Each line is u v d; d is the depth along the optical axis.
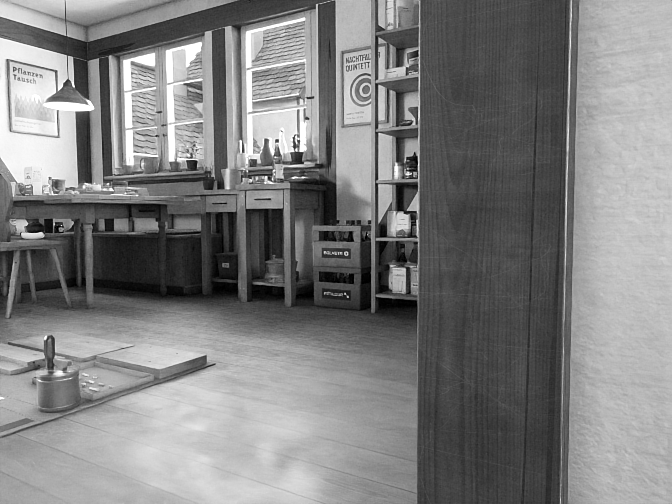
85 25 5.143
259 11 4.090
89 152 5.244
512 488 0.732
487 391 0.742
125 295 4.132
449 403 0.772
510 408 0.727
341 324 3.007
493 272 0.728
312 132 3.973
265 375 2.066
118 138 5.115
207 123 4.438
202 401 1.784
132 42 4.857
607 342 0.707
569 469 0.741
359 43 3.663
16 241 3.326
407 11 3.264
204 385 1.950
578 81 0.707
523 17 0.689
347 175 3.772
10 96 4.592
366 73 3.640
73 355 2.287
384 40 3.320
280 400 1.789
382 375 2.058
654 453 0.686
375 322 3.057
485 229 0.730
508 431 0.730
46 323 3.084
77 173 5.146
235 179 3.932
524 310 0.710
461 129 0.740
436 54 0.752
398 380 1.996
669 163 0.660
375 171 3.281
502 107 0.709
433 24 0.752
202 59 4.504
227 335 2.750
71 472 1.300
